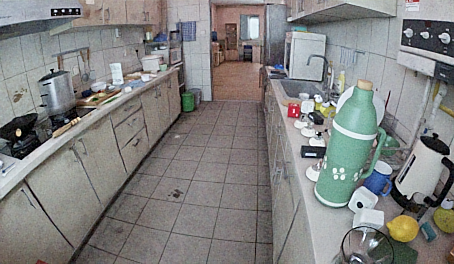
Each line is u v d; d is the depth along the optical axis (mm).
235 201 1596
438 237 319
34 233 694
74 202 1045
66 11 883
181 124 2924
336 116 453
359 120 392
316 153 729
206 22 3142
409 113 692
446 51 328
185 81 3718
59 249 849
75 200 1056
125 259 1085
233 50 8777
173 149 2321
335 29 1534
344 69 1439
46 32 1113
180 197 1640
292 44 1783
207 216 1460
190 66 3565
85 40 1598
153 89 2110
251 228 1349
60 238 877
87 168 1191
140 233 1291
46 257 733
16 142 818
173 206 1547
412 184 436
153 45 3052
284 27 2473
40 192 784
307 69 1873
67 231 947
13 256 518
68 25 1102
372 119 385
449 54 318
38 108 1184
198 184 1788
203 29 3209
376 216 381
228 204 1568
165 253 1160
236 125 2858
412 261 290
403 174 480
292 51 1816
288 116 1097
